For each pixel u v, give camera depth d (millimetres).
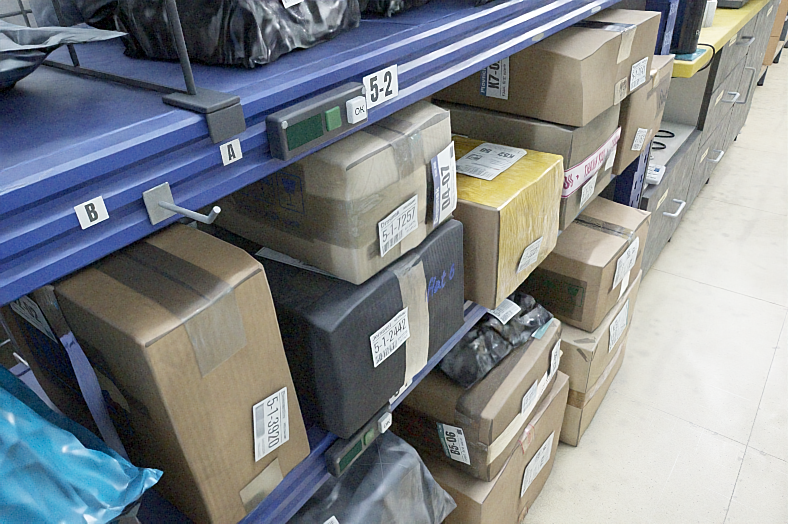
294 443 552
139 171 349
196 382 431
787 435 1325
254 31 442
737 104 2277
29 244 306
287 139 410
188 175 372
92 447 419
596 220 1250
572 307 1193
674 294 1782
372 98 497
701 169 2016
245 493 515
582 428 1312
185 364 417
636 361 1548
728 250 1969
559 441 1343
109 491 379
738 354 1551
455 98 933
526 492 1146
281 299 547
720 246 1992
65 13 592
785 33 3640
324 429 605
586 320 1190
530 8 692
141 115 374
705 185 2375
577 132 838
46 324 499
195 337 417
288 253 592
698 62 1284
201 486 471
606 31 841
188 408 432
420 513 768
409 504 746
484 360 929
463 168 767
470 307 802
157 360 396
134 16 482
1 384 447
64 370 543
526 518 1187
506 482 1002
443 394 911
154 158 354
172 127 355
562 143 839
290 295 551
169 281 443
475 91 905
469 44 598
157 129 349
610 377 1386
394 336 582
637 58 911
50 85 447
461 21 576
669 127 1807
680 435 1340
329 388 556
